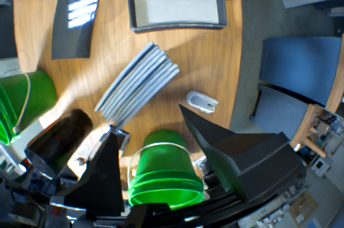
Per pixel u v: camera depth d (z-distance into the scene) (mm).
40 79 165
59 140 161
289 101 779
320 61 380
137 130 331
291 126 767
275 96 960
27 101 118
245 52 1019
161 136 302
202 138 64
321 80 411
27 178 90
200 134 64
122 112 125
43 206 85
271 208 1424
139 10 176
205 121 70
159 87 111
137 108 119
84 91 250
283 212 1133
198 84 286
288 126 805
